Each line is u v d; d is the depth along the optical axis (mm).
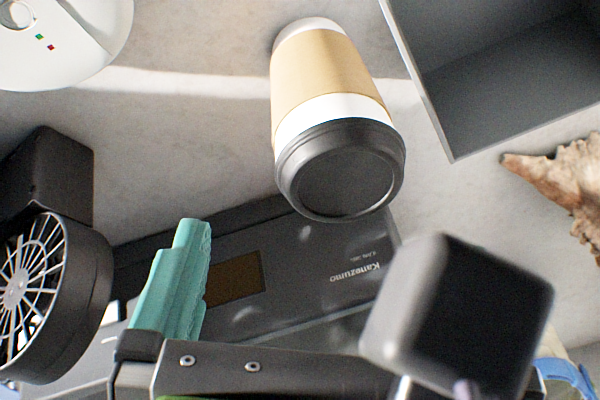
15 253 419
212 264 502
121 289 513
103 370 480
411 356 118
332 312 457
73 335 379
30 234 426
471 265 121
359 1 415
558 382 685
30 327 414
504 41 448
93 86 429
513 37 447
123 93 436
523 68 431
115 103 441
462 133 423
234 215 522
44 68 380
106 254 403
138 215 523
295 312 462
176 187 507
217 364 203
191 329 262
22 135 448
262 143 488
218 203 528
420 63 453
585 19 432
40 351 373
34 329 405
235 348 209
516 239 630
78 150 452
